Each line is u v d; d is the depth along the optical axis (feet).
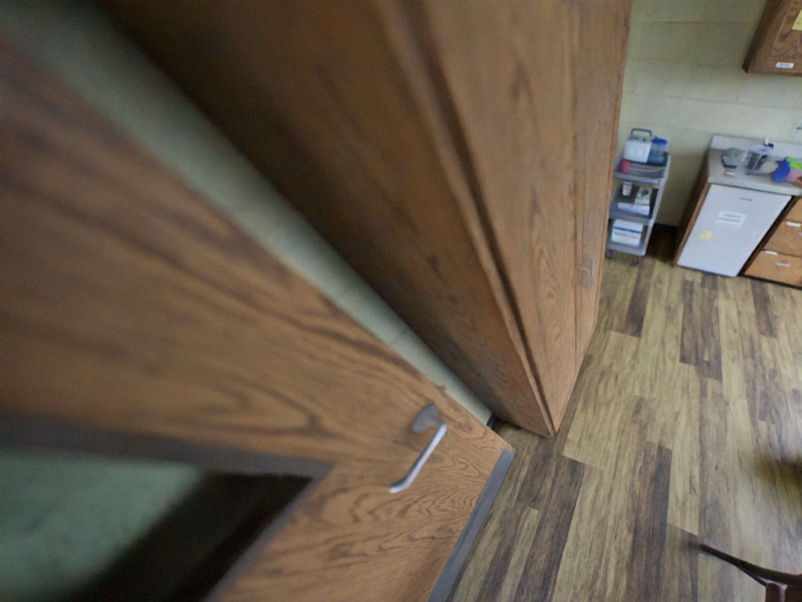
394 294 1.836
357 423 1.380
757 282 7.627
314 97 0.800
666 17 5.472
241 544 1.084
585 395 5.215
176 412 0.783
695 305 6.947
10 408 0.562
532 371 2.295
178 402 0.781
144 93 0.920
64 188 0.551
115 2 0.779
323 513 1.340
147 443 0.742
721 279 7.677
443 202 0.963
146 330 0.694
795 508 4.075
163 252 0.685
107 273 0.621
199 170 1.069
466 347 2.216
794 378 5.578
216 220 0.752
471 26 0.719
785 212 5.842
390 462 1.693
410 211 1.068
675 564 3.622
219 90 0.910
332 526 1.413
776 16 4.377
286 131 0.954
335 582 1.542
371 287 1.883
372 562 1.801
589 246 3.182
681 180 7.818
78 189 0.565
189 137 1.027
